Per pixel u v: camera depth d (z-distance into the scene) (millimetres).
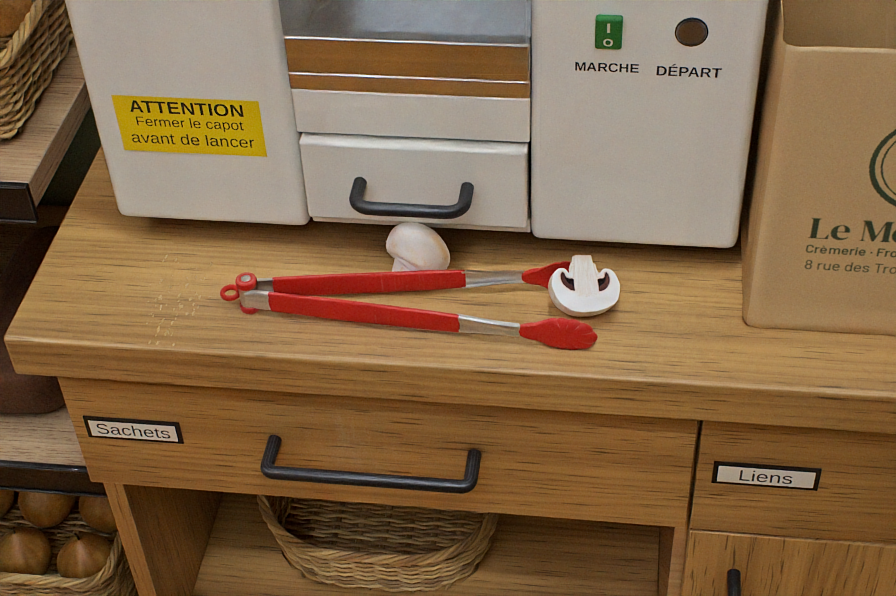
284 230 1140
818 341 1024
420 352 1033
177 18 983
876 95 890
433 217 1021
